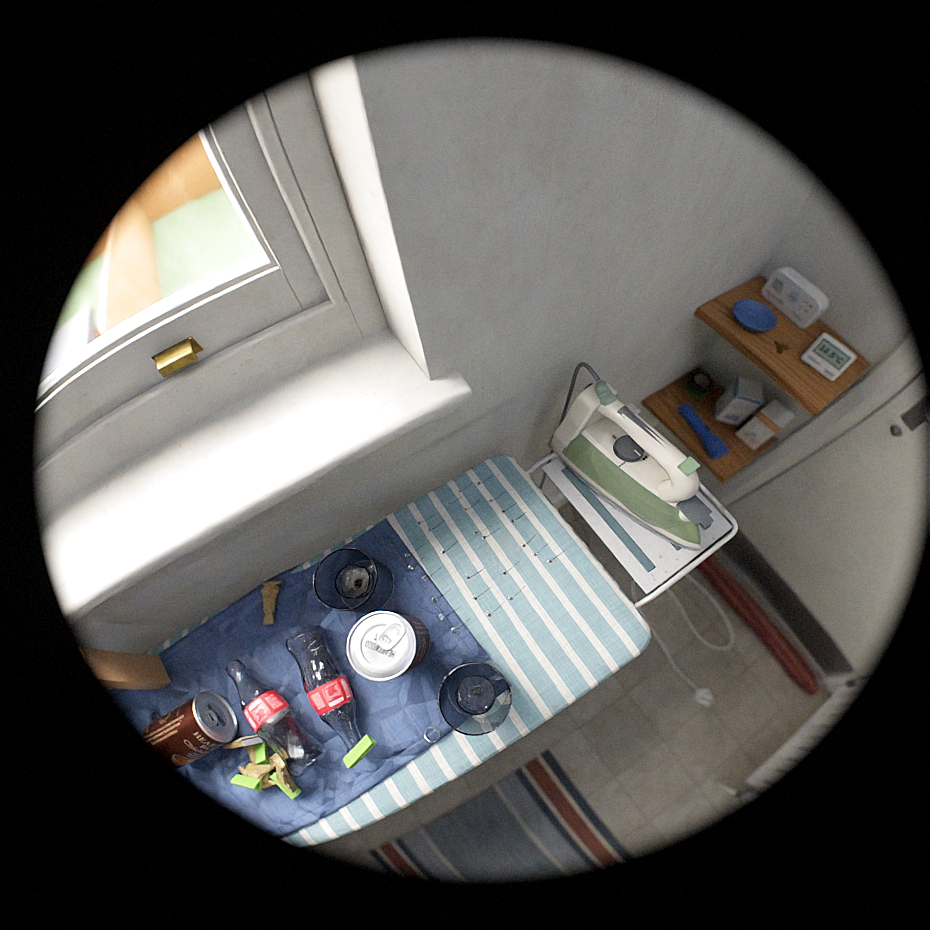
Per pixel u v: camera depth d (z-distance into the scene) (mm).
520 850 1008
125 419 378
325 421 434
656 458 490
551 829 1037
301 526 565
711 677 1225
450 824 1054
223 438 429
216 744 408
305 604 536
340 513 600
